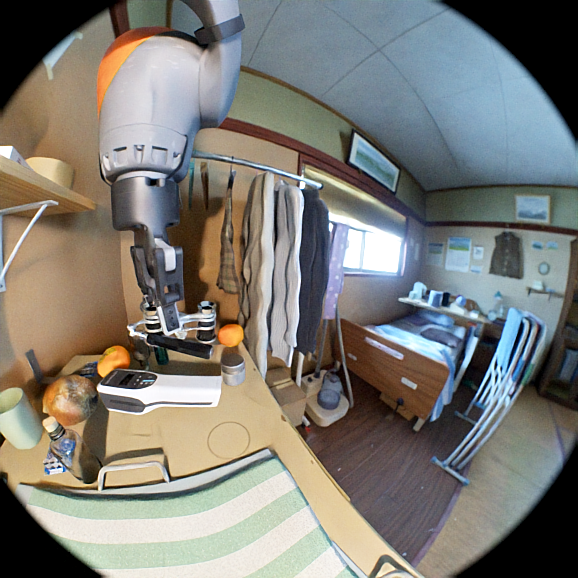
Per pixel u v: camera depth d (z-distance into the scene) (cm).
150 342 15.3
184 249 77.9
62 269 25.8
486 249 132.3
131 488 8.4
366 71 53.1
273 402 27.0
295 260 48.5
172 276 13.7
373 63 45.6
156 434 16.9
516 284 99.9
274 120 80.9
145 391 19.0
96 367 24.8
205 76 8.0
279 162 89.9
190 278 82.3
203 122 12.9
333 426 90.8
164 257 12.2
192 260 81.0
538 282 72.1
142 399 18.2
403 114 80.0
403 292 202.1
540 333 26.0
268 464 15.3
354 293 147.1
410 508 32.5
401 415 92.1
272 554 5.4
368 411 100.7
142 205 11.7
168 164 11.7
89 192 32.6
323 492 12.2
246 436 19.9
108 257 51.6
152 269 14.7
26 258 13.7
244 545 6.1
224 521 8.1
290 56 51.3
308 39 38.0
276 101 77.3
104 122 6.7
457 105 47.4
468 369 126.8
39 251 17.3
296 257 48.2
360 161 114.6
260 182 47.2
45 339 18.6
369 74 54.8
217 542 5.9
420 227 200.2
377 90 66.1
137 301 71.2
